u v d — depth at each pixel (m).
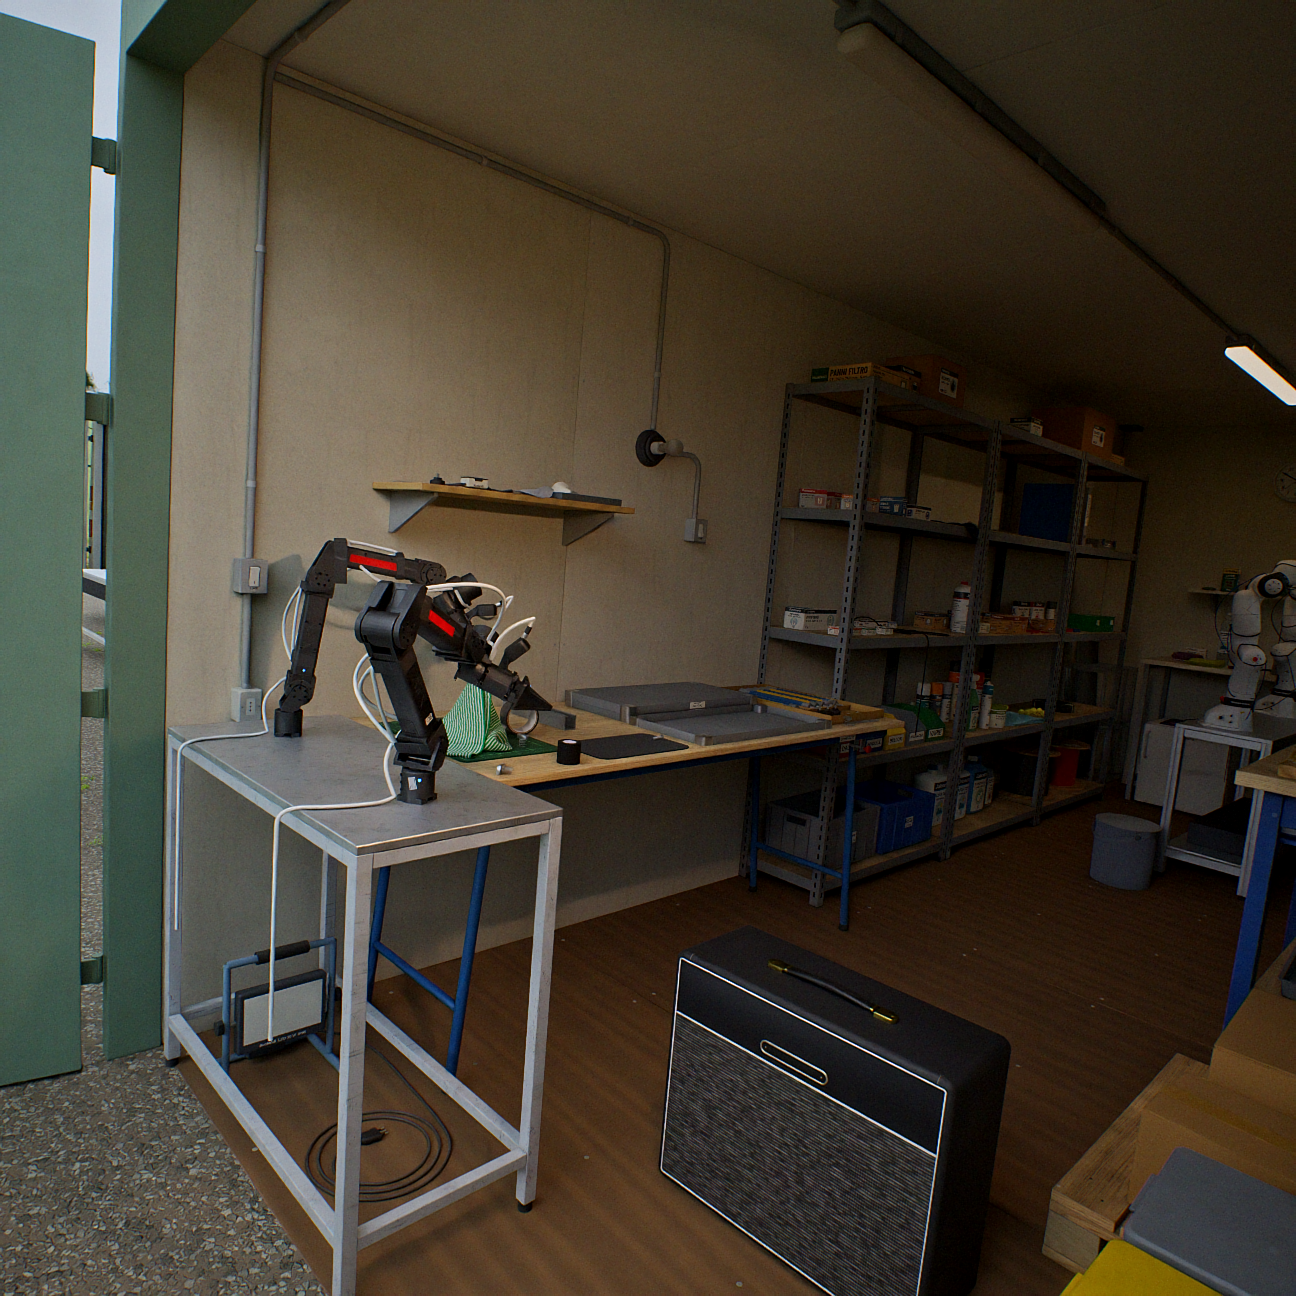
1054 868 4.158
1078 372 4.546
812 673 3.907
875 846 3.812
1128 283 3.133
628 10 1.774
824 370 3.461
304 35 1.914
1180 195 2.388
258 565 2.172
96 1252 1.573
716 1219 1.789
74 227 1.840
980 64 1.856
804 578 3.773
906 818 3.943
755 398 3.405
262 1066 2.163
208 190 2.024
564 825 3.041
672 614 3.258
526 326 2.662
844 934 3.232
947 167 2.356
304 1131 1.945
